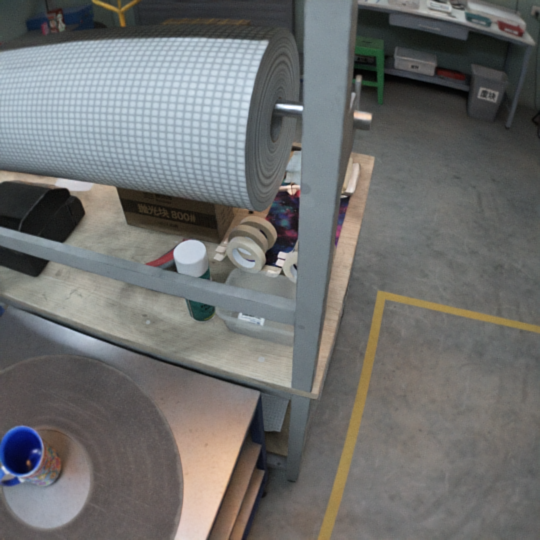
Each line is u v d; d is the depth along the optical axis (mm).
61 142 536
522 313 1842
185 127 474
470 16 2542
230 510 860
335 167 418
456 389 1616
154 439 719
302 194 457
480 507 1279
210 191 536
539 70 2975
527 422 1482
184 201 982
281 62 524
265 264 1013
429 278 2001
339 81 348
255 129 487
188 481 671
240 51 454
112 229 1107
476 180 2510
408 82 3431
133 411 754
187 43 473
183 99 463
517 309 1859
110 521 611
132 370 815
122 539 591
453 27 2548
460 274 2012
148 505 636
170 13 3622
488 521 1237
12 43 568
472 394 1595
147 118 481
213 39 470
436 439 1483
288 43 534
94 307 941
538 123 2852
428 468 1409
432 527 1255
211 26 501
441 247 2133
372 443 1493
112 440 714
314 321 622
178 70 462
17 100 524
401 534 1251
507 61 3020
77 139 525
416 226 2235
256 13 3433
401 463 1432
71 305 944
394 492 1360
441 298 1921
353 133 549
